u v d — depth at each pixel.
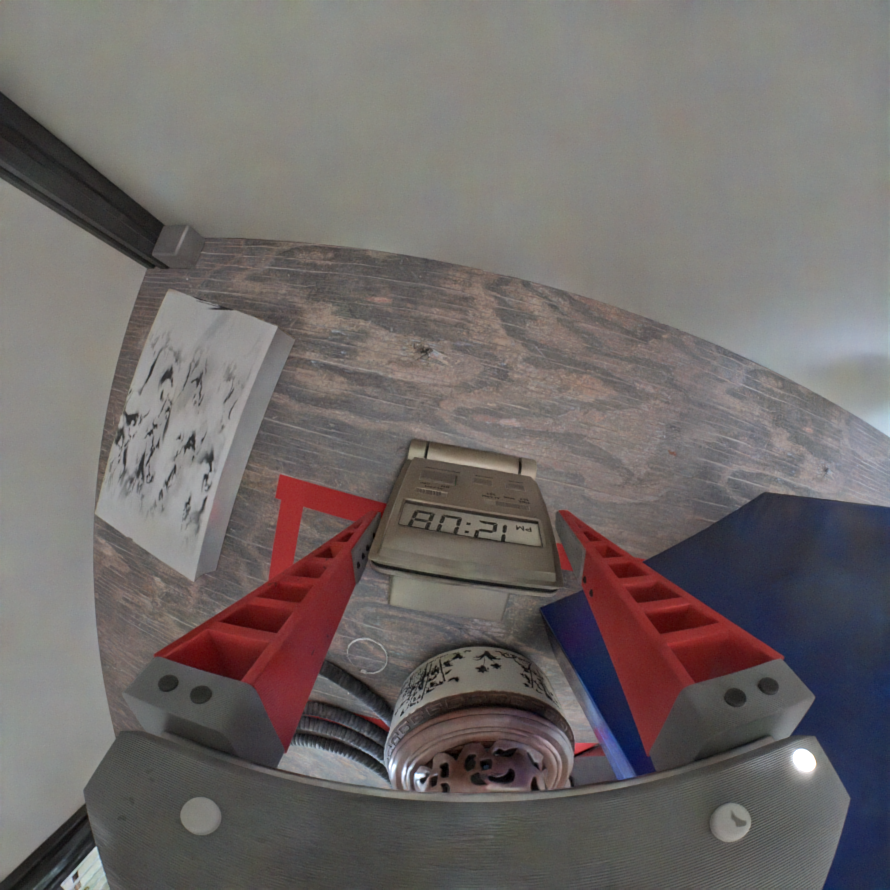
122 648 0.225
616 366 0.230
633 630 0.074
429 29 0.068
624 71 0.068
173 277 0.232
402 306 0.231
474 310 0.231
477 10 0.059
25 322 0.132
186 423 0.201
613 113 0.087
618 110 0.085
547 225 0.165
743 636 0.059
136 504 0.199
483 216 0.171
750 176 0.086
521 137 0.111
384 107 0.105
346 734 0.212
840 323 0.134
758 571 0.148
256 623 0.082
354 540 0.125
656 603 0.078
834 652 0.074
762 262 0.127
